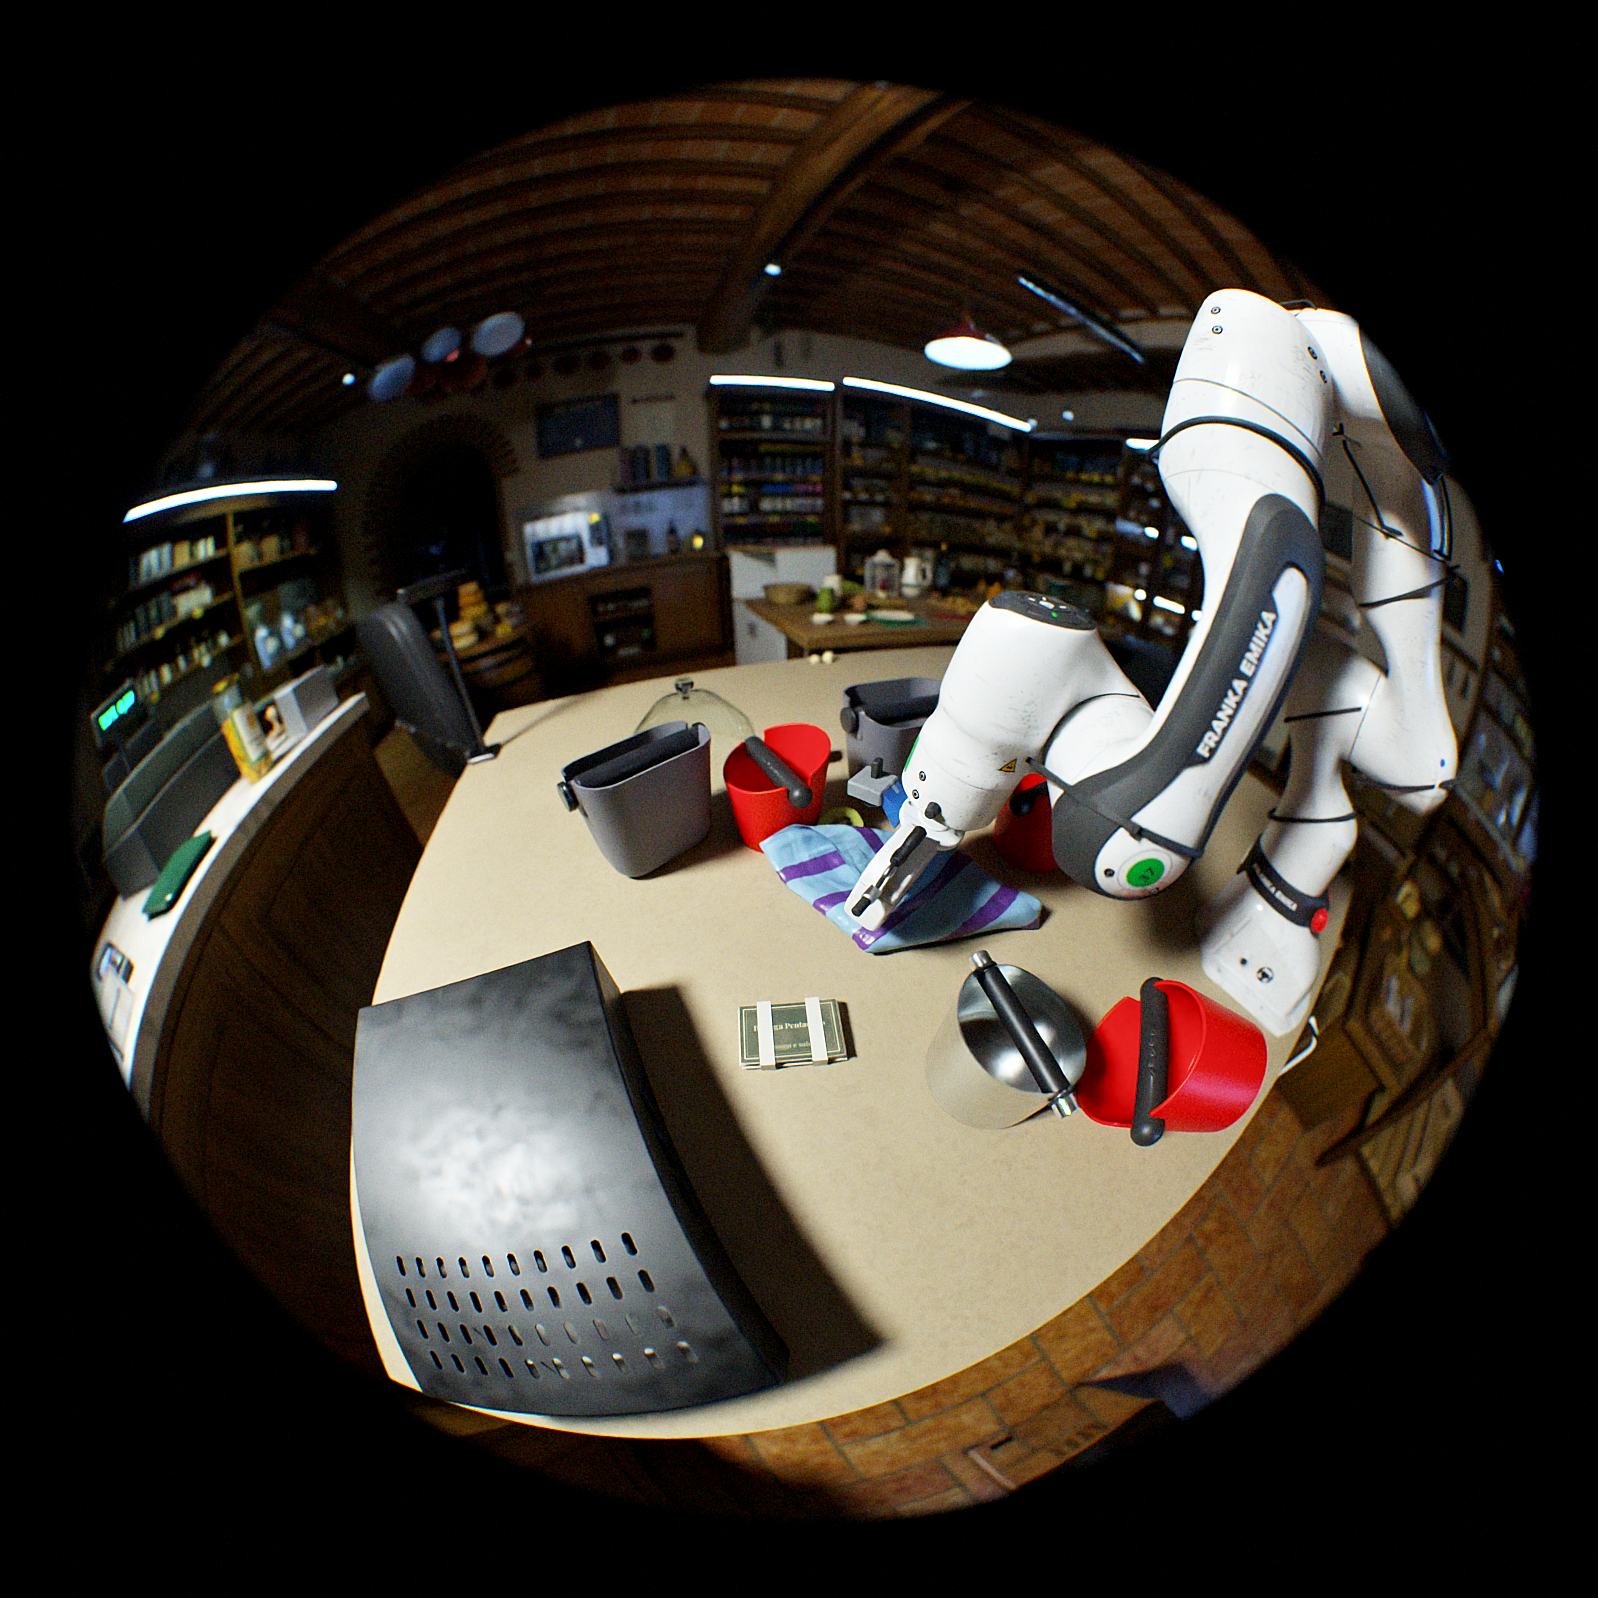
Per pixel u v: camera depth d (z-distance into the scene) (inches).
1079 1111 10.35
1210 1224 15.15
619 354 81.87
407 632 29.36
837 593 62.63
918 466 127.97
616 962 15.89
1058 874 19.56
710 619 132.16
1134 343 40.29
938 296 63.25
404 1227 4.00
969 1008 13.35
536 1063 9.08
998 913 15.95
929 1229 8.06
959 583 173.50
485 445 83.81
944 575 74.14
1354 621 48.21
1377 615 4.40
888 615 58.75
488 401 74.55
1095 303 41.60
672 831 19.35
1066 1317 13.39
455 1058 8.63
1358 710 6.65
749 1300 5.88
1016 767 11.32
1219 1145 7.47
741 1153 10.26
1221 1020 7.85
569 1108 8.23
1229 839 20.87
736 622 108.71
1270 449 3.05
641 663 133.54
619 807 16.47
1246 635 4.72
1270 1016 10.54
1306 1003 10.17
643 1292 4.71
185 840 7.92
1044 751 11.25
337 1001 16.74
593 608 125.94
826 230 36.98
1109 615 126.51
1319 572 3.38
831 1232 8.22
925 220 29.35
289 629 58.76
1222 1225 14.26
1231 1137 7.48
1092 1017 13.19
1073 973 14.93
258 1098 6.04
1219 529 4.65
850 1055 13.02
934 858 18.67
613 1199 6.51
